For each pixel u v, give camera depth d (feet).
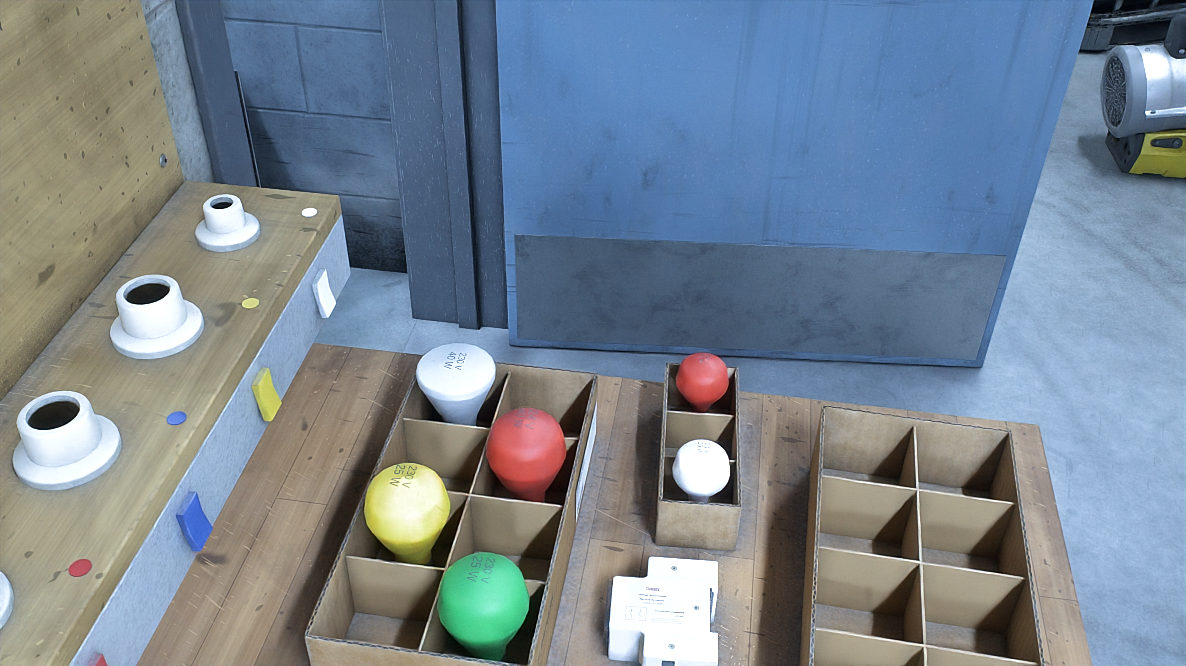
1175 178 10.066
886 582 2.610
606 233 7.380
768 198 7.155
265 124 8.059
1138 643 6.187
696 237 7.366
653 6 6.401
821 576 2.638
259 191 3.012
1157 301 8.632
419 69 7.003
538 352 8.008
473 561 2.350
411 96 7.129
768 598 2.724
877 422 2.918
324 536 2.846
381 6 6.781
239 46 7.700
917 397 7.720
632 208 7.250
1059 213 9.575
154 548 2.189
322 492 2.961
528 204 7.268
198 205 2.952
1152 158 9.893
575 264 7.542
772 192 7.126
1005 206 7.109
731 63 6.595
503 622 2.295
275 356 2.687
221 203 2.822
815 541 2.568
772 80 6.649
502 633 2.305
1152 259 9.070
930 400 7.699
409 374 3.333
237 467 2.538
